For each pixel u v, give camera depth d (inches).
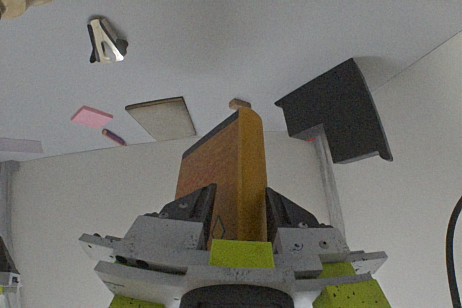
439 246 12.83
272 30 9.57
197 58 10.84
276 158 27.82
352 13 8.42
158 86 12.63
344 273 3.40
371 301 2.38
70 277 16.13
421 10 7.55
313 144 30.39
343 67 13.28
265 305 2.27
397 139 17.07
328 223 27.96
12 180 15.74
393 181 18.13
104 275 2.48
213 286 2.47
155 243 3.26
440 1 6.58
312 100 15.65
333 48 11.60
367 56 12.62
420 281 14.40
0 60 5.03
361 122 12.50
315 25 9.39
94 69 8.89
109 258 3.47
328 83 14.40
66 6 4.76
